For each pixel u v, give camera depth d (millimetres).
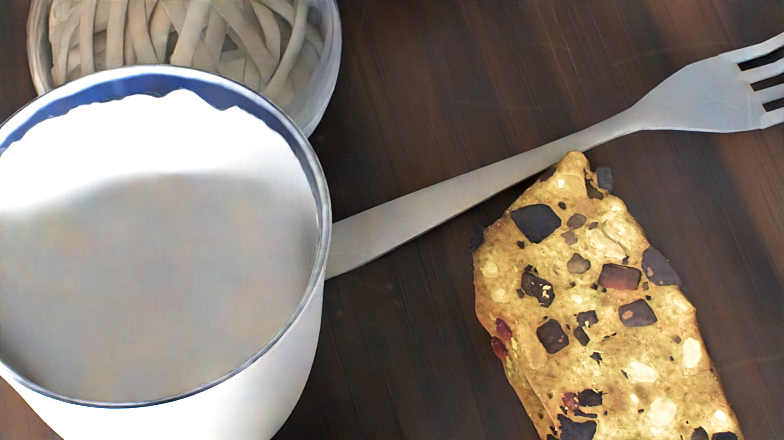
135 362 423
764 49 470
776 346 430
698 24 478
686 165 456
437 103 468
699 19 479
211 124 375
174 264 419
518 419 422
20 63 478
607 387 409
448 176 456
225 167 387
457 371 429
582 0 483
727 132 454
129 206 401
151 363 424
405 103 468
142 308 423
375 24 481
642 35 477
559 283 423
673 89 457
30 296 388
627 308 418
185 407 332
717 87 461
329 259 444
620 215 431
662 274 423
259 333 420
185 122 377
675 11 480
